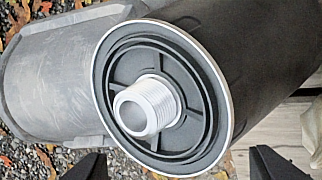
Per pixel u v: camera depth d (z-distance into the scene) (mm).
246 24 292
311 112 356
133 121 285
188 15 282
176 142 293
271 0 317
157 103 272
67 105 1039
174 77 279
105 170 166
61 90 1036
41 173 2016
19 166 2078
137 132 278
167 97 277
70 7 1660
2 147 2098
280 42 304
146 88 275
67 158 1912
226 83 263
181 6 293
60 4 1679
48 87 1055
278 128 403
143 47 277
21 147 2028
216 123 273
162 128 280
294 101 390
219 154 279
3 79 1142
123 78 298
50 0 1697
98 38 1002
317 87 396
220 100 267
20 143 2021
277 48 301
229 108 264
